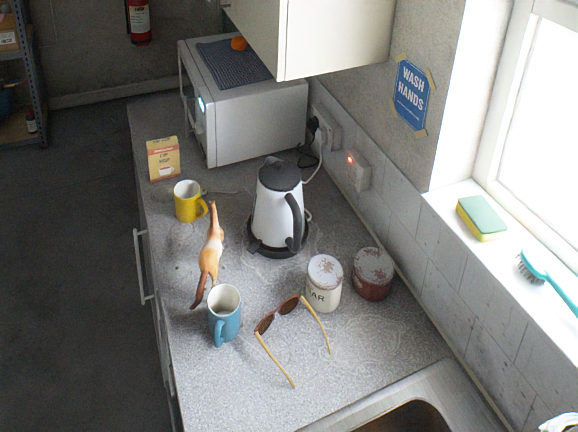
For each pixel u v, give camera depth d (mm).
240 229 1345
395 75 1160
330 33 1077
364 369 1012
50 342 1892
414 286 1176
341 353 1041
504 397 926
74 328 1945
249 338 1066
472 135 1074
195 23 3527
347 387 980
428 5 1013
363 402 952
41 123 2899
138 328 1952
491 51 991
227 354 1033
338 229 1354
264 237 1258
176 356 1027
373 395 964
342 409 940
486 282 935
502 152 1065
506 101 1006
